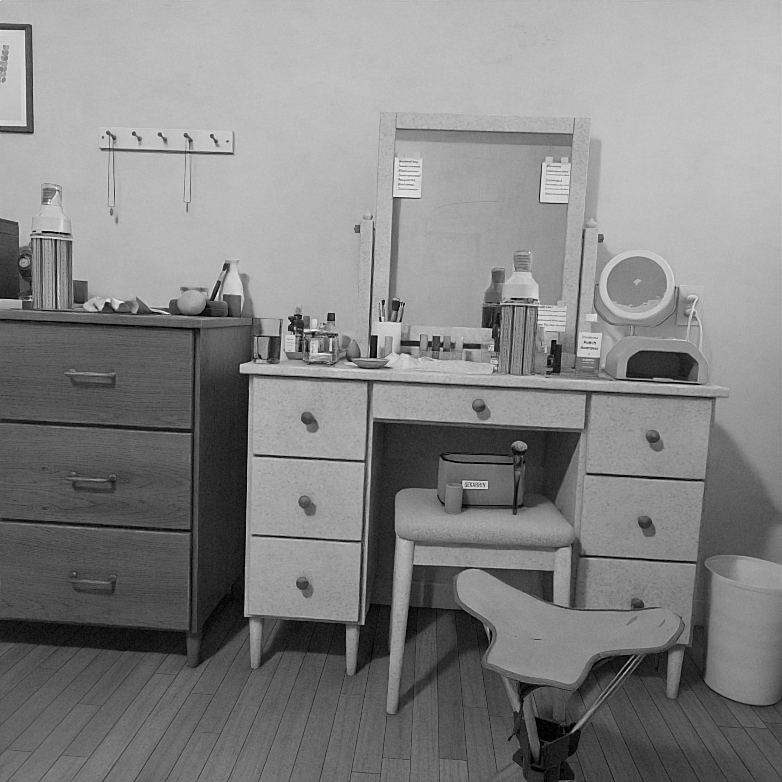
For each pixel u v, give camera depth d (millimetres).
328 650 1778
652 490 1535
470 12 1878
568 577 1480
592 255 1835
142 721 1442
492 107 1902
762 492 1976
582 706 1572
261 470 1581
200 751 1354
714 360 1943
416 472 2028
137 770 1291
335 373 1531
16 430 1583
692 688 1671
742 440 1963
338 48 1908
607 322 1860
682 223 1907
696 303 1924
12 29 1943
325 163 1945
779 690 1613
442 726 1472
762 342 1930
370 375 1527
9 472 1595
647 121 1883
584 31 1867
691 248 1913
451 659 1759
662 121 1881
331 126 1932
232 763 1323
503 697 1594
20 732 1388
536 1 1865
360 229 1864
